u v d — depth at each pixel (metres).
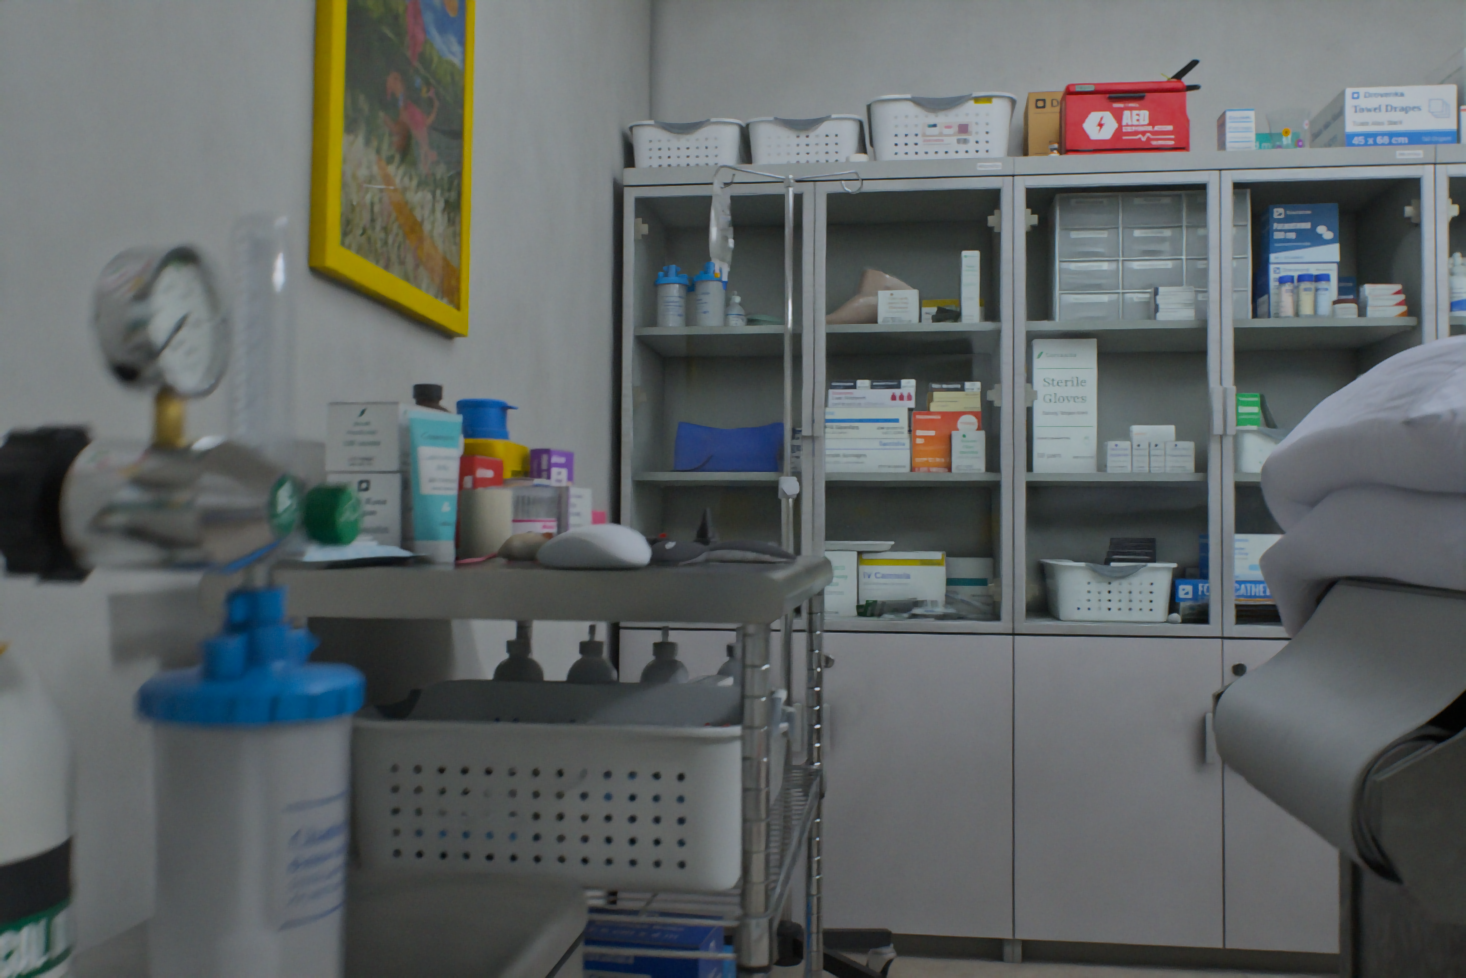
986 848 2.759
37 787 0.438
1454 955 1.298
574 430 2.589
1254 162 2.731
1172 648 2.724
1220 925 2.694
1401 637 1.311
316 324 1.455
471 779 1.174
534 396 2.309
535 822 1.169
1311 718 1.307
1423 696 1.165
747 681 1.087
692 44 3.351
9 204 0.957
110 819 1.080
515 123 2.193
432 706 1.431
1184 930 2.703
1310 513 1.557
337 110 1.456
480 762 1.172
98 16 1.062
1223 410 2.727
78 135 1.036
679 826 1.152
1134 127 2.840
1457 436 1.068
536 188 2.319
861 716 2.801
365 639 1.589
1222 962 2.740
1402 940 1.434
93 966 0.838
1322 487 1.503
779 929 2.525
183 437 0.439
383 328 1.642
